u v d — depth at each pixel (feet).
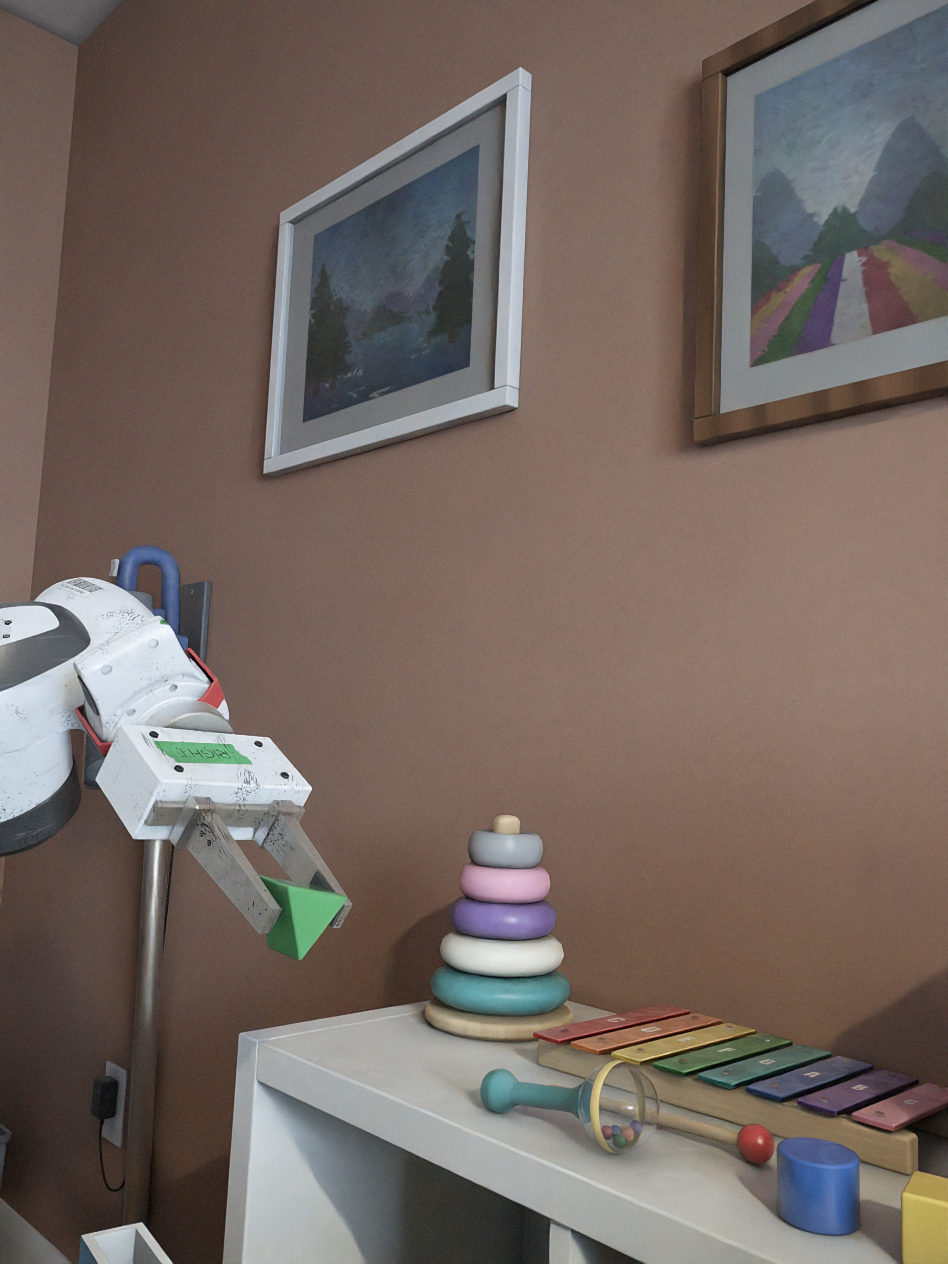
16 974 6.674
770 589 3.089
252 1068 2.791
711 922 3.109
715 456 3.281
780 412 3.051
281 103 5.478
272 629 4.995
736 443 3.231
